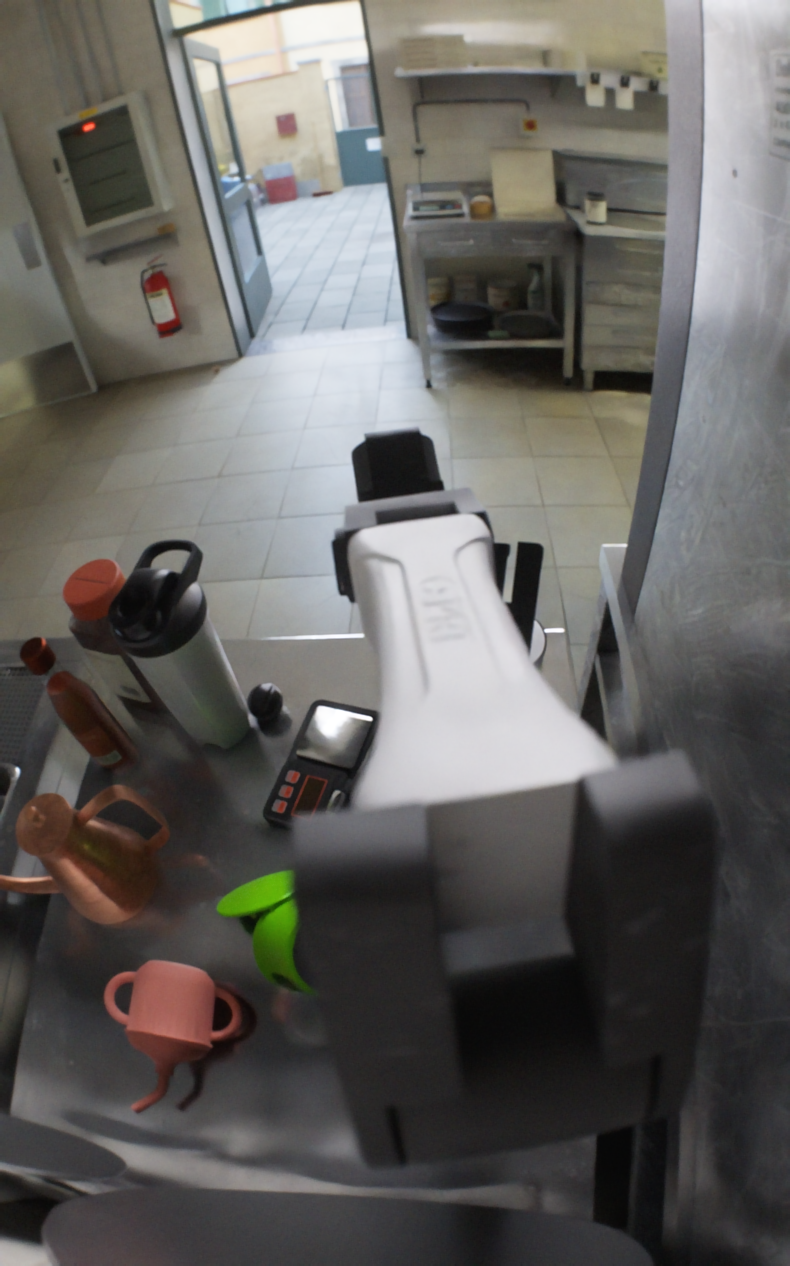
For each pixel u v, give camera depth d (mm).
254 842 611
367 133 6878
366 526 290
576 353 2656
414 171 2490
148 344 3365
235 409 2998
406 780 144
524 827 142
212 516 2424
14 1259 205
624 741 753
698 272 360
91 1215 216
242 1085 452
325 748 657
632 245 2057
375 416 2754
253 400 3033
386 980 118
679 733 521
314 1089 446
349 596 349
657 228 2039
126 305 3139
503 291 2801
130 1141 414
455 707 164
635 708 629
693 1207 295
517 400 2723
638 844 115
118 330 3274
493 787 137
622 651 683
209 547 2300
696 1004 118
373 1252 230
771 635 336
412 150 2358
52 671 771
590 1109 122
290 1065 463
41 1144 330
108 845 537
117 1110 435
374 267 4402
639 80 1703
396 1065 121
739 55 189
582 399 2687
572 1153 378
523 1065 129
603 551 757
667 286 429
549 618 1880
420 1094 122
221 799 646
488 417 2647
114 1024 494
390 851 122
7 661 795
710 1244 245
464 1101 126
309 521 2314
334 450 2607
